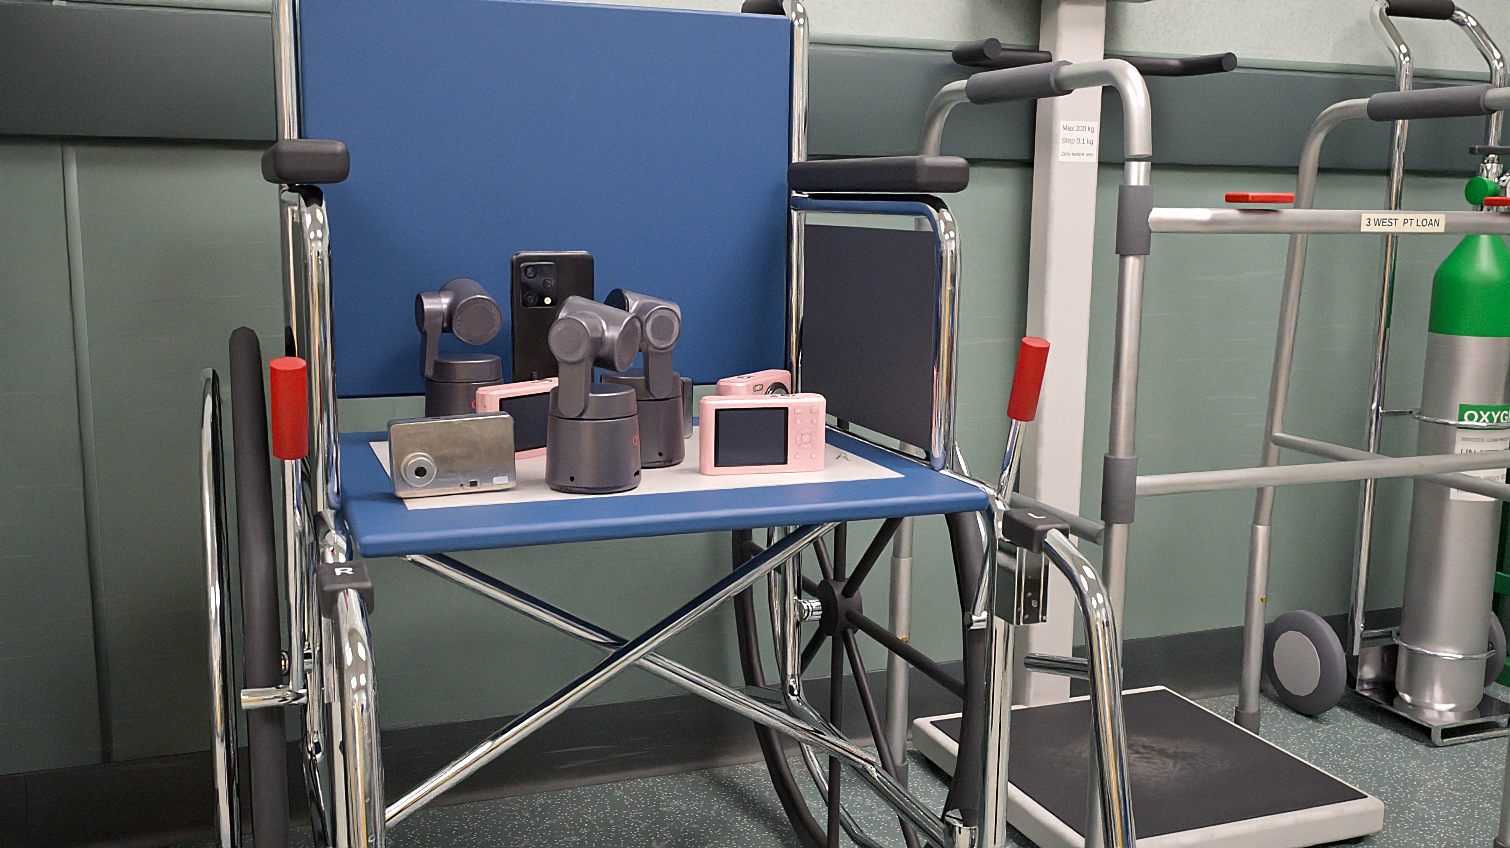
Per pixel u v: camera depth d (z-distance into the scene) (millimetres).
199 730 1549
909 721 1879
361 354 1246
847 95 1688
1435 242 2083
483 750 1109
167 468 1494
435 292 1168
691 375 1362
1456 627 1882
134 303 1457
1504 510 2216
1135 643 1996
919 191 1102
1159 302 1921
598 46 1279
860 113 1698
